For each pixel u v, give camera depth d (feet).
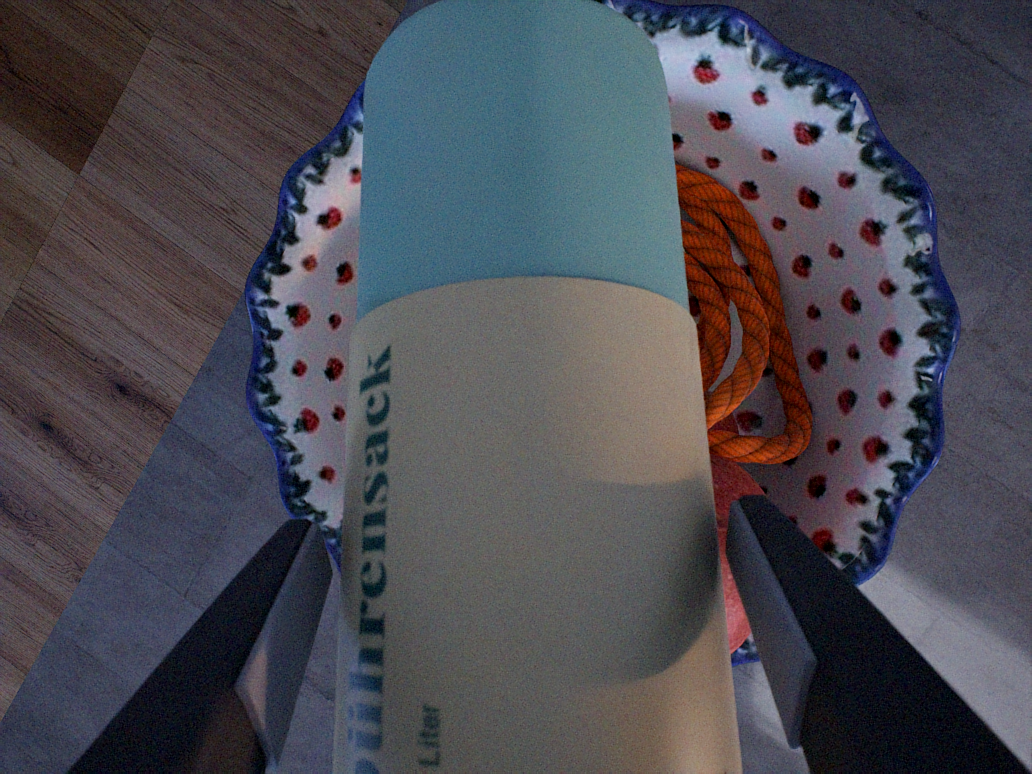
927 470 0.807
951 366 1.063
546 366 0.295
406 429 0.304
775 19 1.039
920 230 0.787
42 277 4.341
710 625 0.303
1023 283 1.035
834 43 1.032
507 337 0.298
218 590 1.278
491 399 0.292
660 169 0.365
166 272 4.225
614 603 0.273
